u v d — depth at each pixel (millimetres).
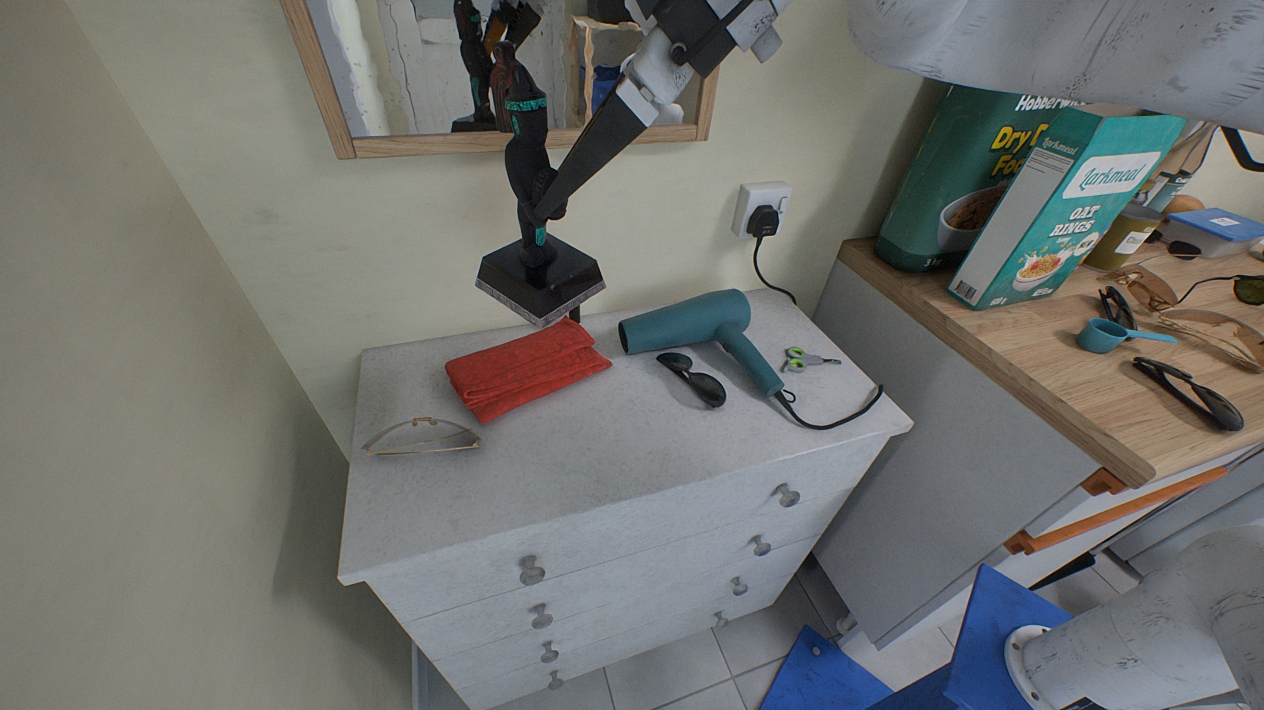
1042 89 295
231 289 614
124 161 463
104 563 356
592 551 674
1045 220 672
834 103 741
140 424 418
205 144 526
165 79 481
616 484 599
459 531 540
